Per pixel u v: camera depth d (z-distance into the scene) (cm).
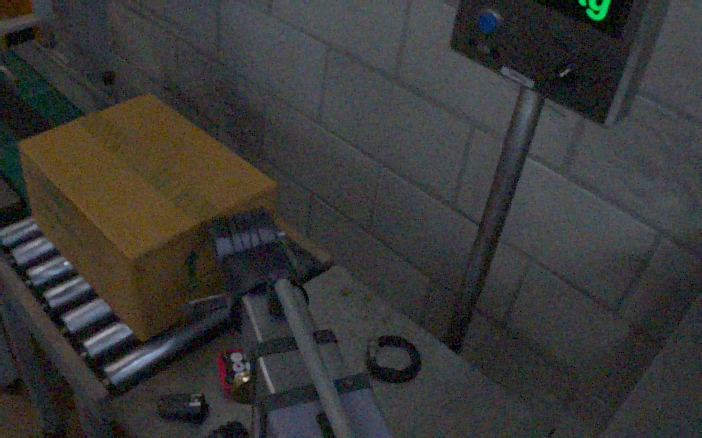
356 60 144.1
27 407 160.5
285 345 58.9
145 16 199.7
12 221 131.0
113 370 100.8
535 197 125.0
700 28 90.4
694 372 77.0
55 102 158.4
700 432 69.9
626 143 107.0
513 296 139.5
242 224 71.8
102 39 186.8
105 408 99.9
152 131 119.1
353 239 170.4
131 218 100.2
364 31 138.7
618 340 123.9
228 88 182.8
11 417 157.4
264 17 159.6
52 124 150.9
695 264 106.2
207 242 105.2
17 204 129.9
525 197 126.7
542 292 133.1
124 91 166.9
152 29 199.5
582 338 130.2
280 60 162.0
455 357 111.7
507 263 136.9
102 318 110.7
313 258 128.8
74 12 183.3
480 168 131.8
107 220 99.2
